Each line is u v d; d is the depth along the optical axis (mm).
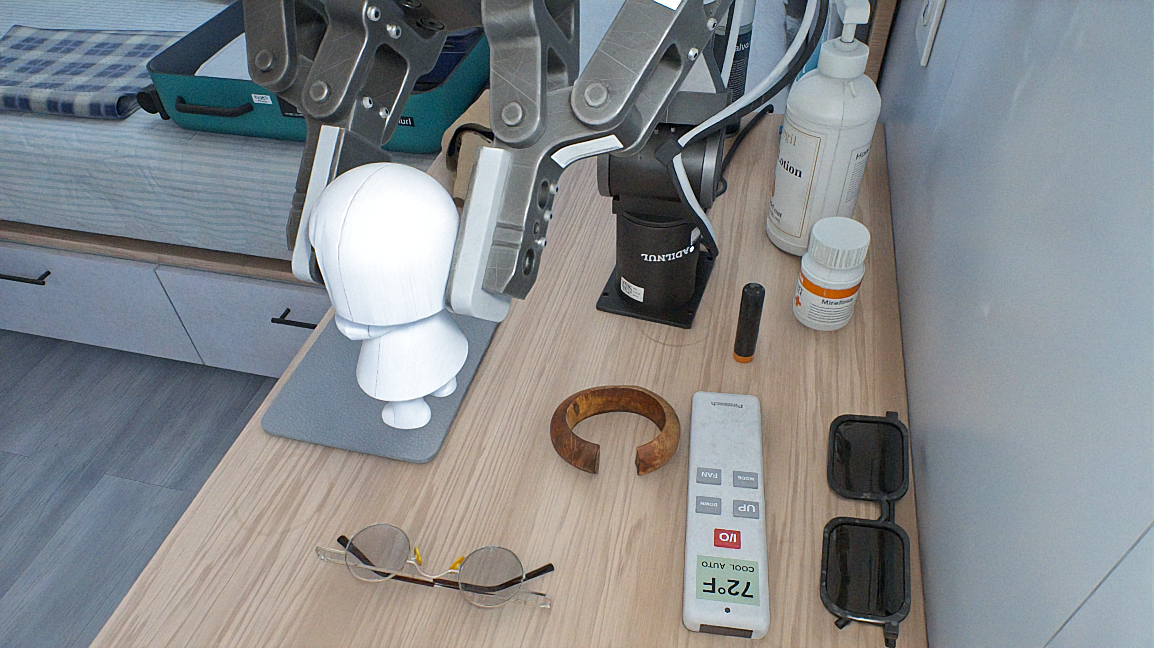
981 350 393
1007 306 365
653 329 594
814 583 436
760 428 499
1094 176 292
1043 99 358
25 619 1289
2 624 1285
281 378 572
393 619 431
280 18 189
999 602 323
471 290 167
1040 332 322
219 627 432
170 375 1697
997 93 430
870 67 872
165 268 1437
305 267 182
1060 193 322
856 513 468
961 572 375
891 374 550
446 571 431
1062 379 294
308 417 537
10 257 1525
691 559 431
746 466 474
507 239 170
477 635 422
